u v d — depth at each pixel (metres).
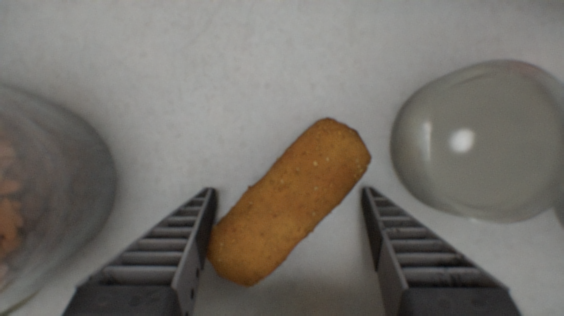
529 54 0.209
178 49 0.209
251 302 0.215
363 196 0.196
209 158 0.211
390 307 0.148
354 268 0.214
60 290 0.215
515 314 0.122
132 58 0.209
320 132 0.185
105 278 0.145
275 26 0.208
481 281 0.139
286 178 0.182
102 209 0.194
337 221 0.213
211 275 0.214
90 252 0.214
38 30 0.208
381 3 0.208
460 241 0.213
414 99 0.201
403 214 0.175
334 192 0.184
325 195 0.183
